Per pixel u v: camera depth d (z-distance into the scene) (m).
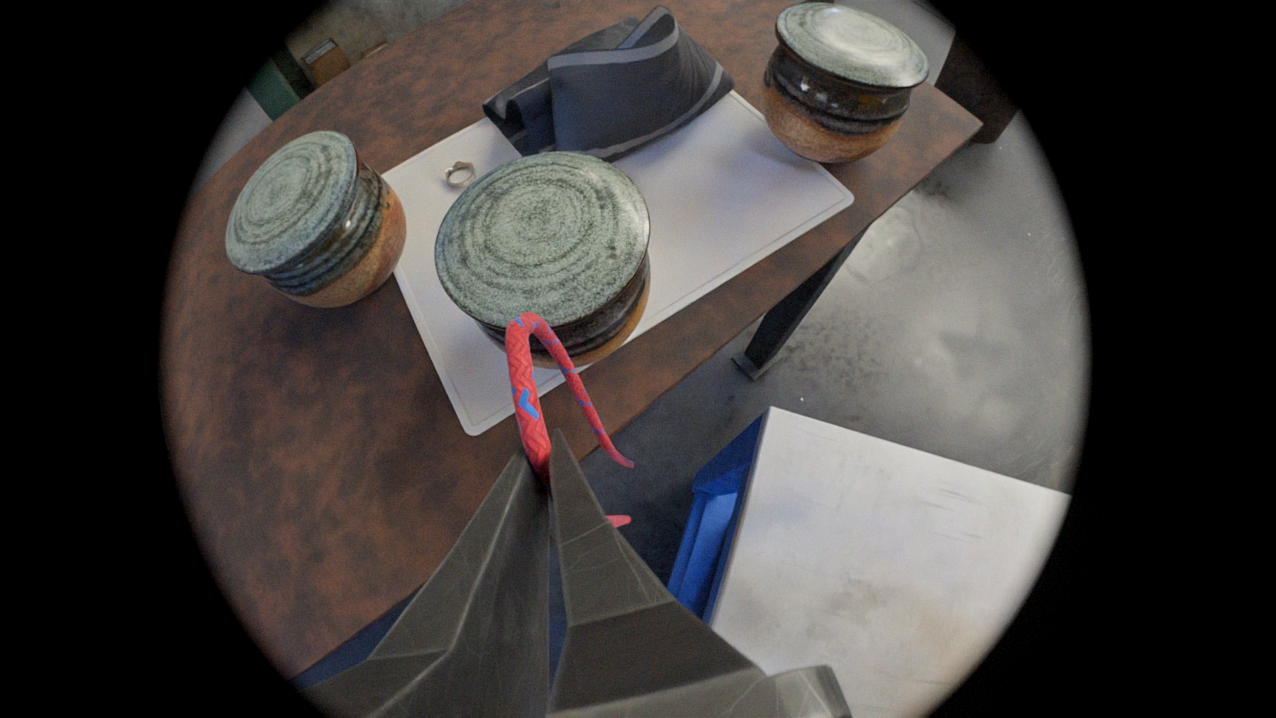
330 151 0.220
